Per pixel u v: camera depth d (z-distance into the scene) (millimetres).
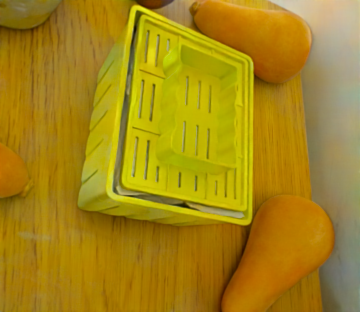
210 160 236
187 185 246
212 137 266
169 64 251
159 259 306
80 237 278
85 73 312
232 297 307
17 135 273
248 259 318
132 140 233
